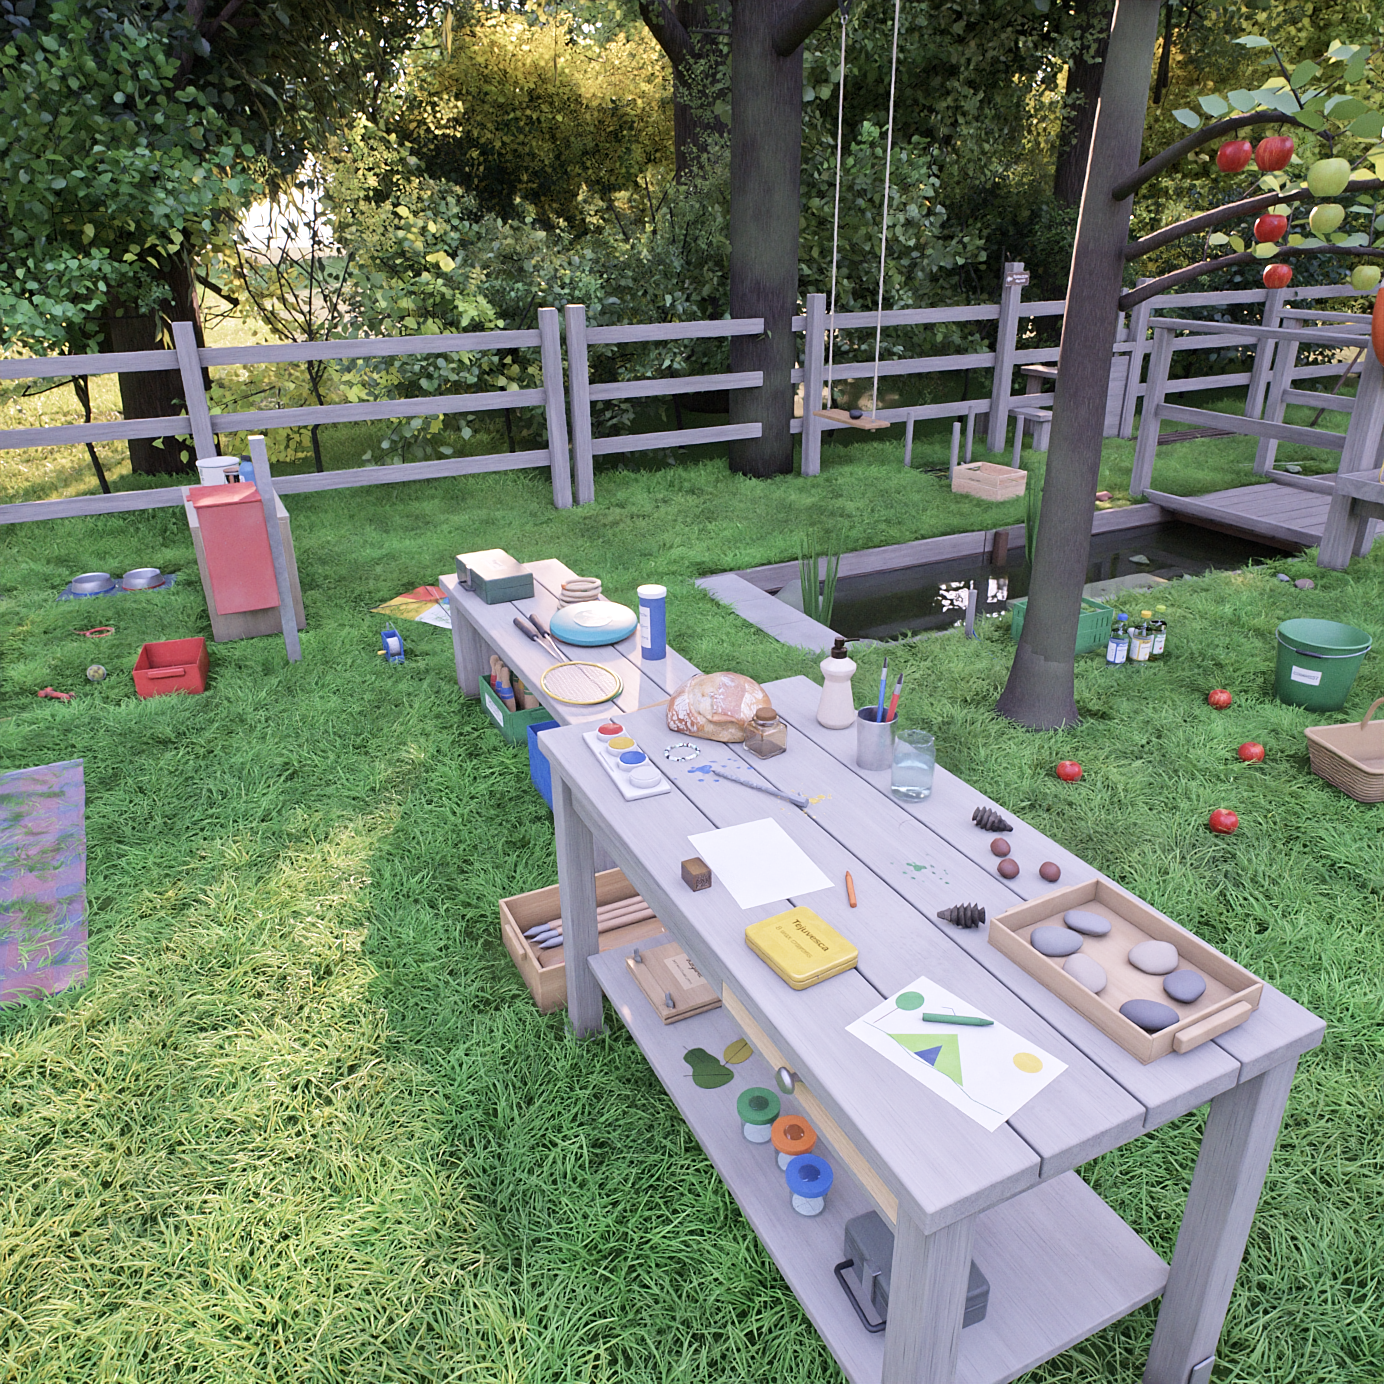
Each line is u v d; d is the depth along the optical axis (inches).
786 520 237.94
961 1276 44.68
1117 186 115.62
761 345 262.86
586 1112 81.82
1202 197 494.77
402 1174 77.19
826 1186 62.70
